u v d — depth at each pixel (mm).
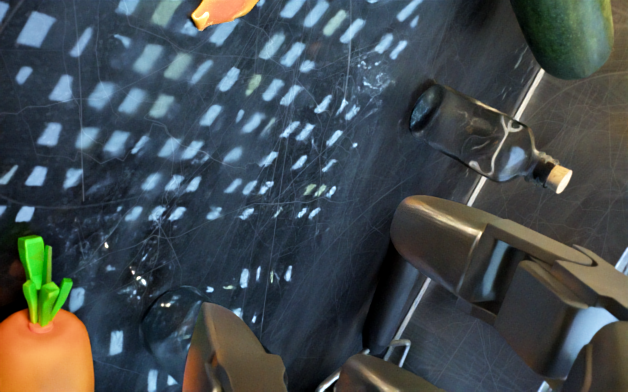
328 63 336
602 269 168
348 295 498
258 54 295
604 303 148
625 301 148
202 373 135
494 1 436
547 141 558
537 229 560
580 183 542
